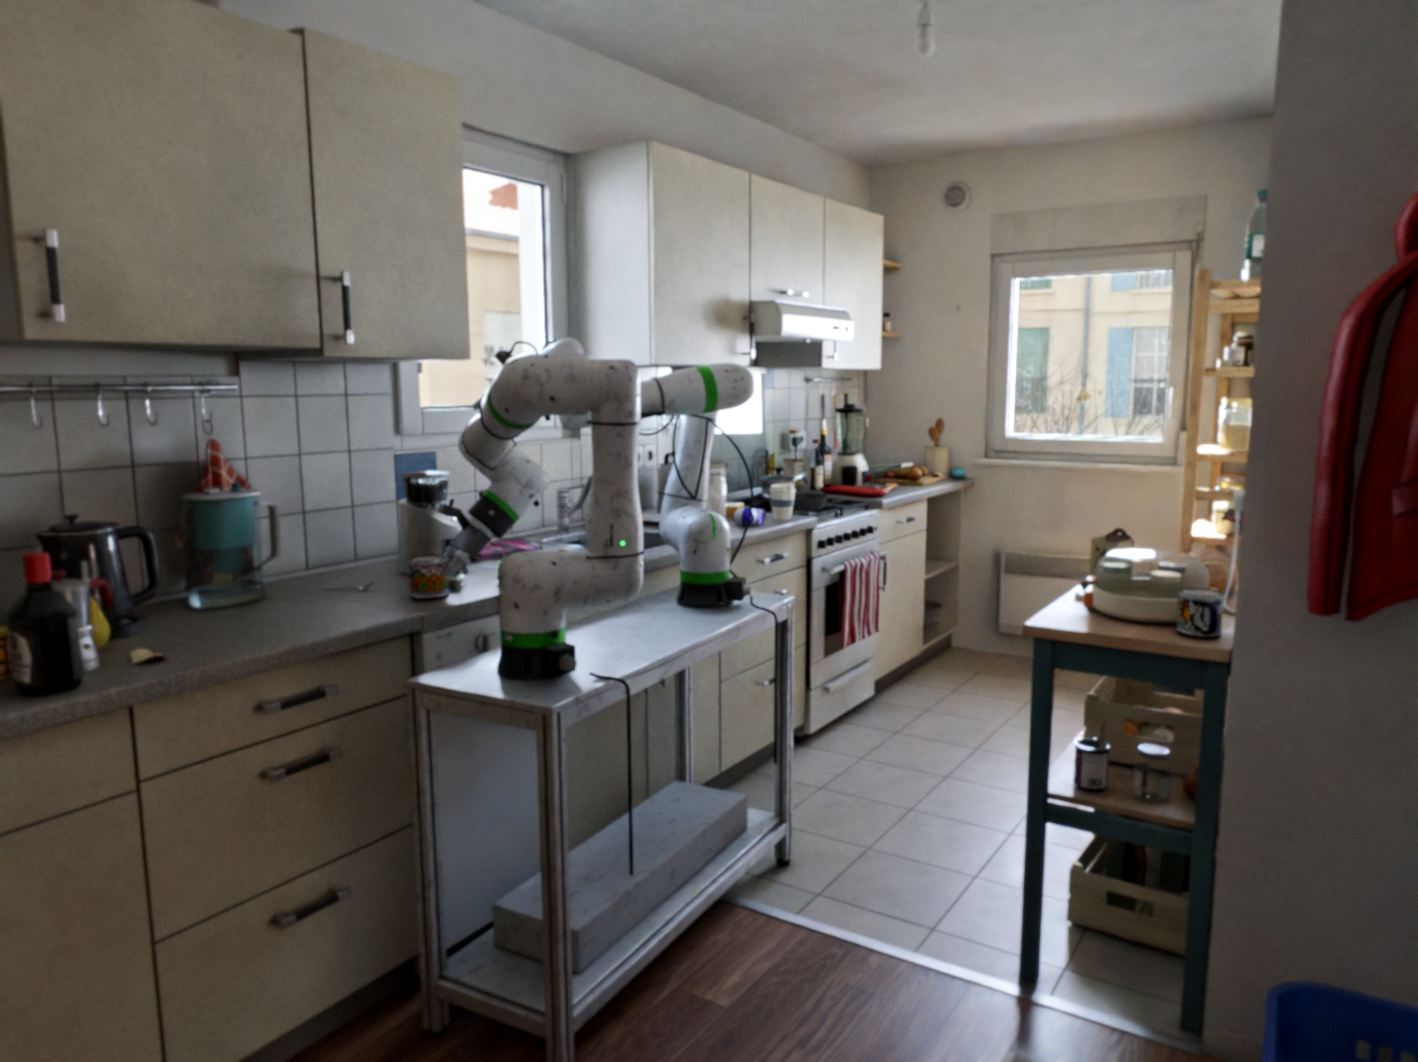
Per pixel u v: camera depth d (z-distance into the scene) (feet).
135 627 6.619
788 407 15.523
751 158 14.129
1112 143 15.157
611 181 10.827
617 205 10.824
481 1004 6.828
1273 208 6.097
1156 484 15.432
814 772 11.939
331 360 8.349
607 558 6.926
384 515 9.297
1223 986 6.828
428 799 6.837
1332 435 5.795
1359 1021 6.090
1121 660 7.110
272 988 6.542
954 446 17.090
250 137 6.819
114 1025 5.702
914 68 11.866
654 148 10.519
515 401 6.469
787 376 15.420
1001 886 9.235
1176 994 7.604
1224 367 12.431
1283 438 6.223
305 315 7.272
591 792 9.167
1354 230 5.891
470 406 10.238
